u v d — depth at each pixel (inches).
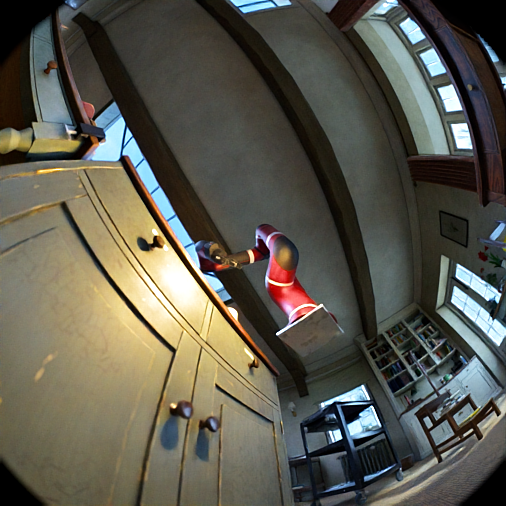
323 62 57.82
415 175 68.79
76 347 5.68
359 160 80.67
